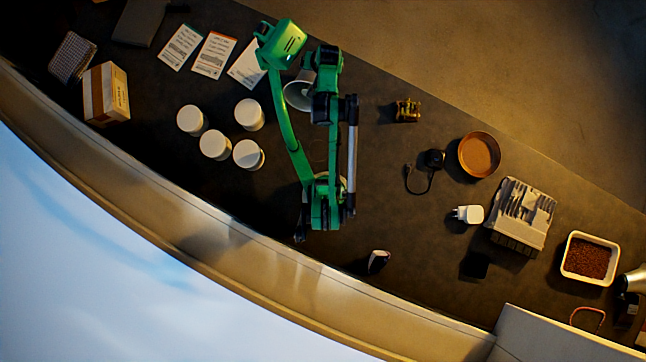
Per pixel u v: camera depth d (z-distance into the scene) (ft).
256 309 2.702
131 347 1.214
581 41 8.119
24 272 1.065
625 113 8.042
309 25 7.014
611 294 4.065
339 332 2.975
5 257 1.023
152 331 1.461
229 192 3.514
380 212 3.749
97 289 1.455
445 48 7.428
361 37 7.156
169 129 3.487
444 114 4.026
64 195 2.275
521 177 4.072
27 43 5.748
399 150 3.880
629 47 8.423
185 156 3.481
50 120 2.750
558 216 4.084
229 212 3.313
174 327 1.647
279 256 3.021
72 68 3.133
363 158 3.804
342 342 2.882
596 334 3.923
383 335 3.061
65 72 3.109
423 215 3.819
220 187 3.504
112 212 2.681
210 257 2.908
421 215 3.815
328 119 2.137
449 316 3.441
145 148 3.406
